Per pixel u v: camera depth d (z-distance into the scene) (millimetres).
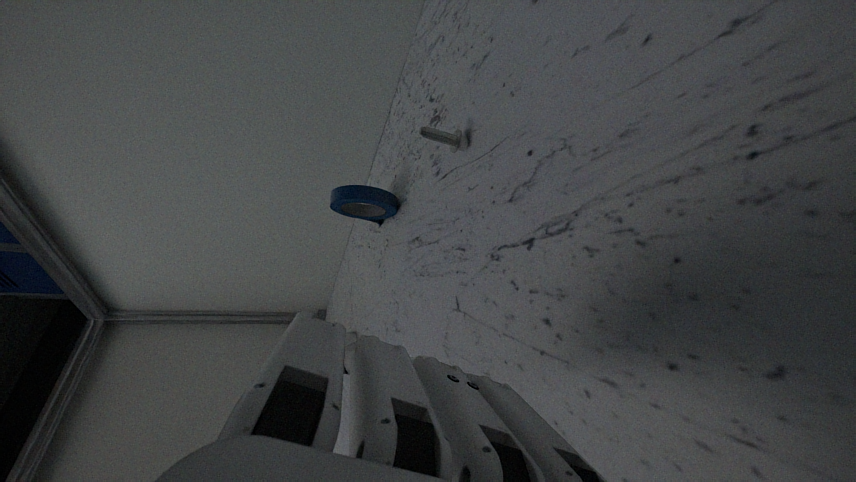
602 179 150
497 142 235
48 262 651
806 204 89
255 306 984
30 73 414
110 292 799
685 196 117
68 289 721
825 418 82
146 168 551
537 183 191
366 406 57
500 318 210
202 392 854
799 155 92
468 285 251
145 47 415
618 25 151
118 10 382
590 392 145
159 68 437
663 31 131
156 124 495
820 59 90
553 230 175
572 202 165
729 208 105
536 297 182
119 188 572
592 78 162
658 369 120
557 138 180
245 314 993
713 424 103
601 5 161
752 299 98
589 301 150
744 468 95
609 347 138
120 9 381
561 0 188
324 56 464
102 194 575
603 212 148
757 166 100
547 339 171
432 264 319
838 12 88
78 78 429
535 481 55
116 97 455
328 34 442
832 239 84
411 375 73
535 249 187
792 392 88
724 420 101
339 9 422
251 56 446
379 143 598
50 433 687
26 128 465
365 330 546
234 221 687
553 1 195
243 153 563
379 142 598
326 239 793
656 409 119
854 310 80
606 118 152
